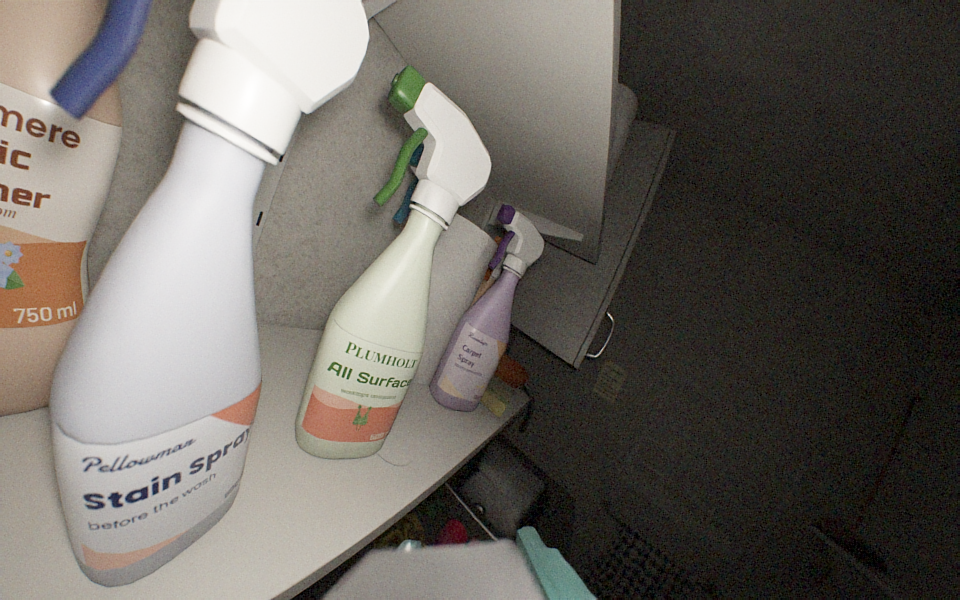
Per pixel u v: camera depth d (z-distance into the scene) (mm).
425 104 136
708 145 700
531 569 83
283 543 106
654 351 925
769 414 653
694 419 802
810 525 451
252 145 60
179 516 67
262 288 259
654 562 715
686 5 419
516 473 1052
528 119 254
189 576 69
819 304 595
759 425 667
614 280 632
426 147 165
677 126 731
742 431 698
